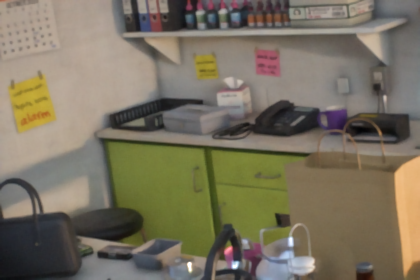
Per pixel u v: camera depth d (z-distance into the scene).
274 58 4.354
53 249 2.641
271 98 4.423
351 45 4.088
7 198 4.210
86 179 4.530
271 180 3.966
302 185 2.086
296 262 1.779
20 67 4.223
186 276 2.559
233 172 4.084
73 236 2.679
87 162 4.529
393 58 3.979
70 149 4.451
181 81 4.744
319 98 4.257
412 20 3.883
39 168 4.327
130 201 4.529
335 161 2.158
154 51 4.807
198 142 4.139
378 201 1.989
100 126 4.575
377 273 2.032
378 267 2.026
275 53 4.344
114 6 4.600
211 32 4.225
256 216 4.065
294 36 4.259
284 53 4.315
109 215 4.238
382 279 2.028
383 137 3.722
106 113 4.599
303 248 2.124
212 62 4.587
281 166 3.915
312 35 4.199
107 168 4.622
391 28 3.950
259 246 2.468
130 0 4.490
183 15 4.431
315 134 3.955
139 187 4.468
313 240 2.104
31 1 4.241
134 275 2.626
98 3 4.527
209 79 4.628
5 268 2.661
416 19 3.871
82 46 4.470
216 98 4.630
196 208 4.272
